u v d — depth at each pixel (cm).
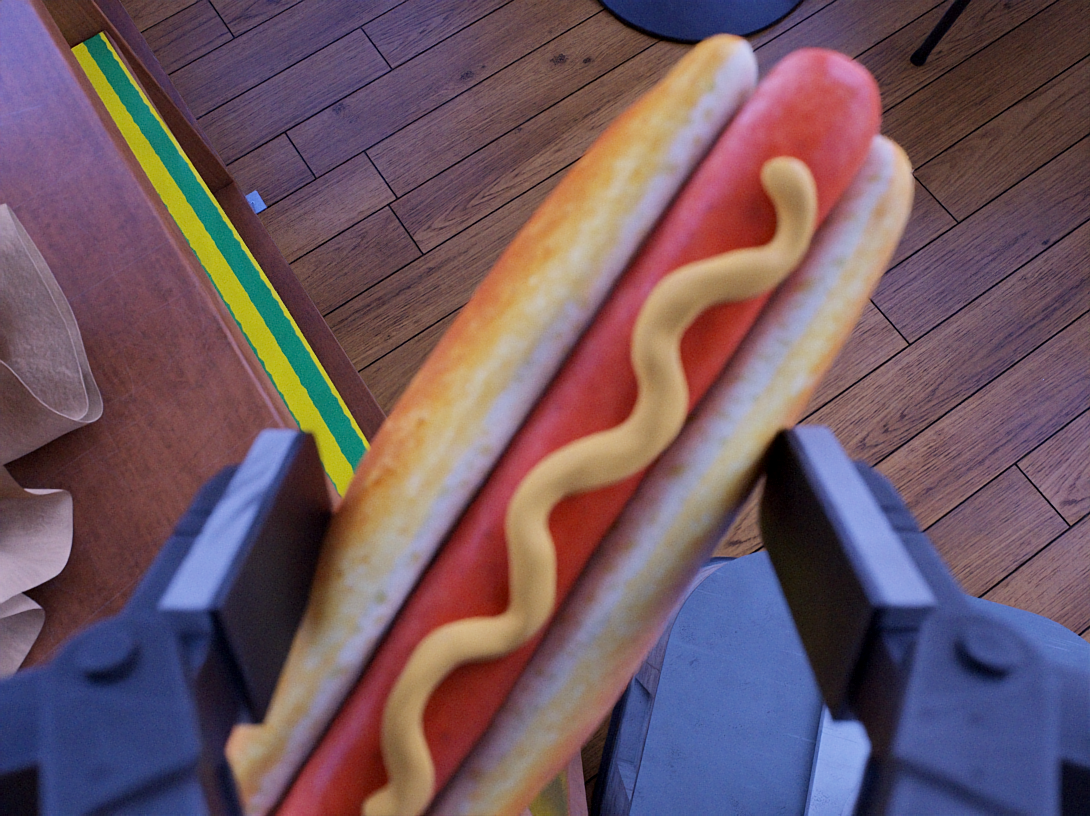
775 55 122.5
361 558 10.1
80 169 37.2
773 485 10.9
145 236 36.1
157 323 34.8
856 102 9.3
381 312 112.5
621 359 9.6
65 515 32.4
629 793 72.6
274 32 127.1
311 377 68.2
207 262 71.7
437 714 9.7
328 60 125.2
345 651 9.9
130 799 5.4
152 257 35.7
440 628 9.7
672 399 9.3
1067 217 112.9
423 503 9.9
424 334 111.4
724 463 10.0
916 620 7.8
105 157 37.3
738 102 10.1
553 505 9.7
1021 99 118.9
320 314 105.0
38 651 31.0
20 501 32.3
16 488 29.5
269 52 126.0
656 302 9.2
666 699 68.8
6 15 39.9
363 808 9.5
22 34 39.6
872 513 8.8
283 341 69.2
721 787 66.7
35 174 37.2
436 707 9.7
